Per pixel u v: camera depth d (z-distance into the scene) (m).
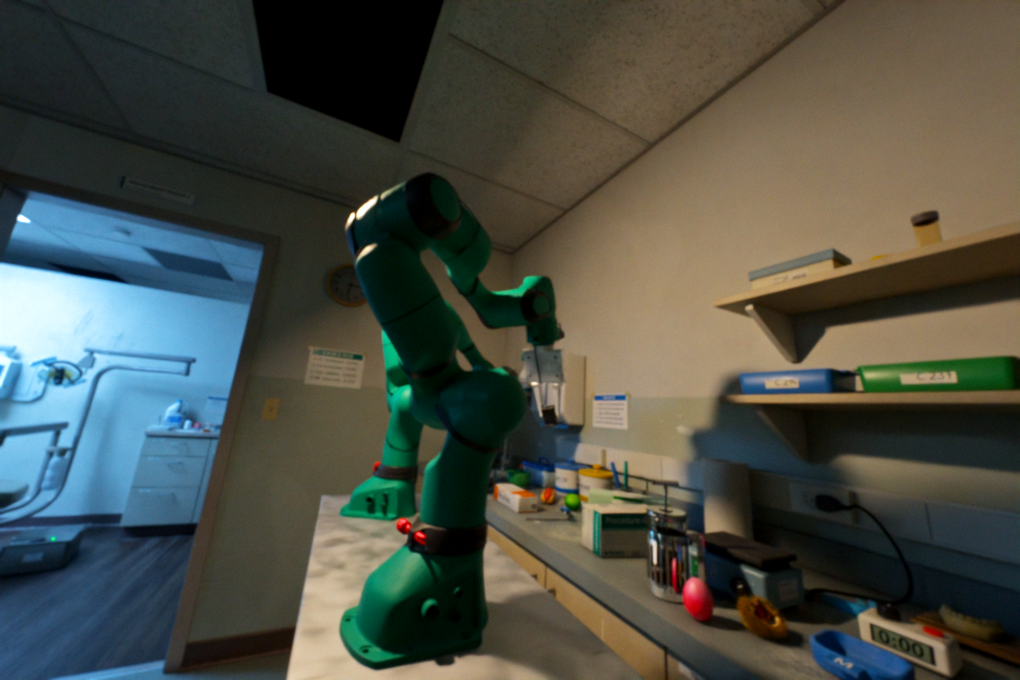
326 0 1.108
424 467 1.939
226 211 1.954
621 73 1.269
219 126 1.666
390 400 1.142
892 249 0.837
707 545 0.717
